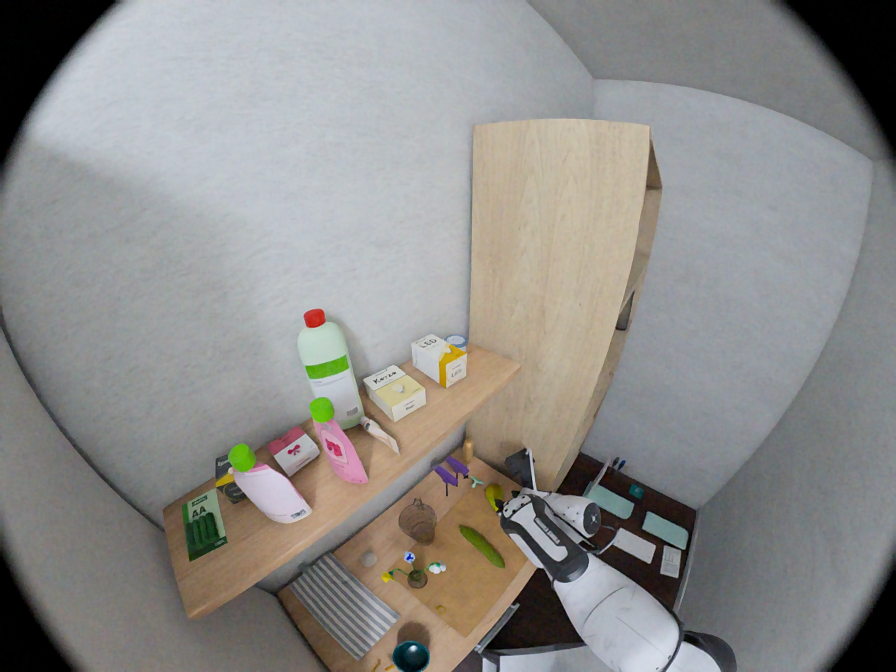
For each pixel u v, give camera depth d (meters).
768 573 0.421
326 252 0.410
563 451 0.739
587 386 0.605
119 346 0.198
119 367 0.203
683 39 0.299
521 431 0.826
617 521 1.470
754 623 0.315
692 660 0.117
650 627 0.166
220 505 0.319
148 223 0.185
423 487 0.904
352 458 0.356
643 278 1.163
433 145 0.465
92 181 0.098
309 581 0.589
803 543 0.328
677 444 1.400
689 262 1.011
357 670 0.398
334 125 0.314
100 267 0.149
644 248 1.094
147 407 0.248
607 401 1.682
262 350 0.385
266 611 0.415
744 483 0.964
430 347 0.598
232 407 0.368
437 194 0.531
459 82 0.422
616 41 0.472
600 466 1.862
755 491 0.820
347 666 0.403
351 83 0.289
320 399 0.330
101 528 0.127
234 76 0.169
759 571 0.479
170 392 0.276
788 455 0.660
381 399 0.500
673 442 1.418
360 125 0.343
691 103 0.613
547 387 0.689
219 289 0.298
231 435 0.378
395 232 0.497
